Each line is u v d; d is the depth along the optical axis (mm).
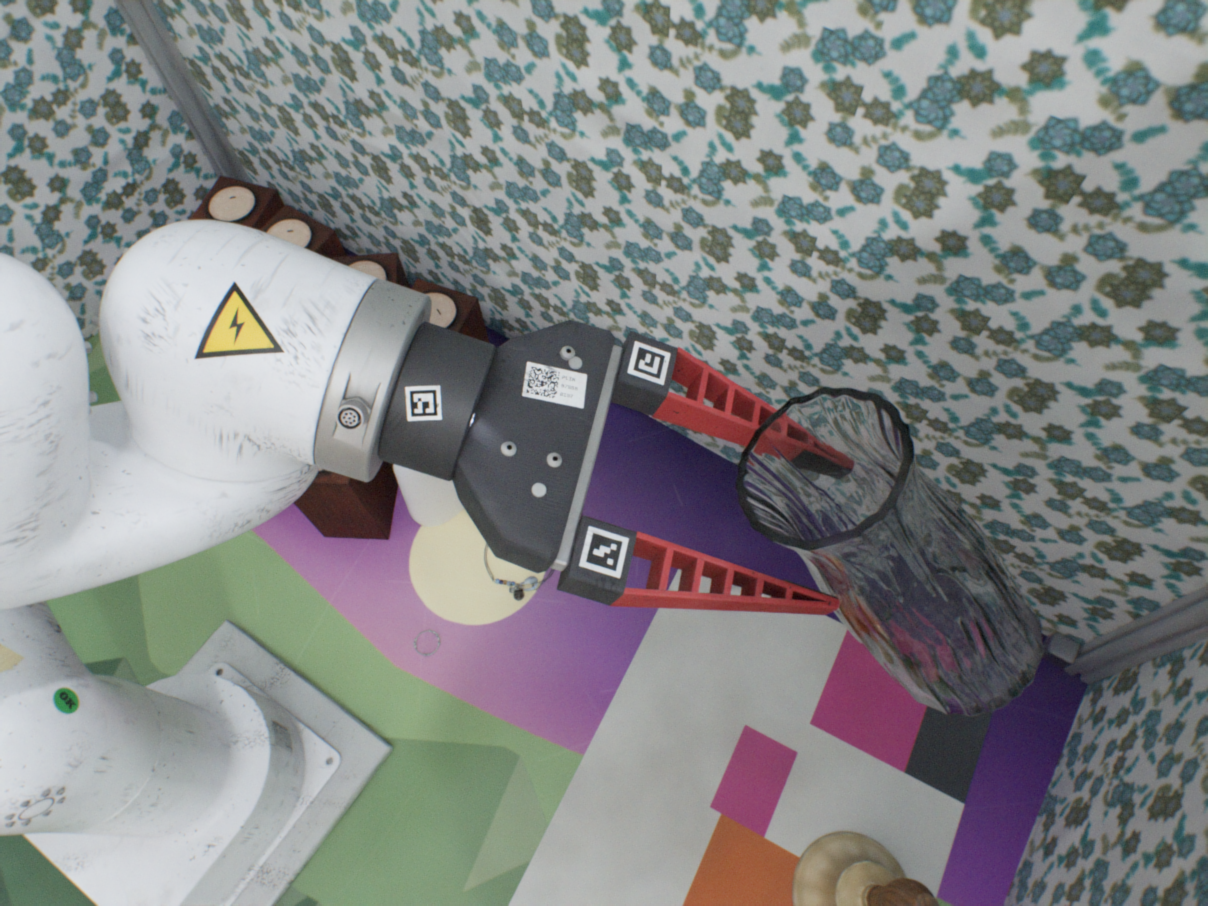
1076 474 502
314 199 804
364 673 666
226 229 309
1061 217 374
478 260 714
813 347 547
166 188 799
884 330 496
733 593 688
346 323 298
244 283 291
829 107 396
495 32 484
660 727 642
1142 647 580
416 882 601
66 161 705
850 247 459
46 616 426
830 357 545
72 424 263
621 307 643
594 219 572
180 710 507
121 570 307
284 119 711
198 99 759
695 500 728
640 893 593
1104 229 367
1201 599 517
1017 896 578
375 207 745
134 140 747
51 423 253
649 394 358
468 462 316
